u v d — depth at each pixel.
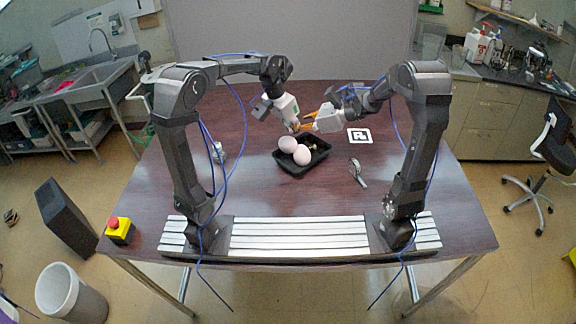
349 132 1.010
